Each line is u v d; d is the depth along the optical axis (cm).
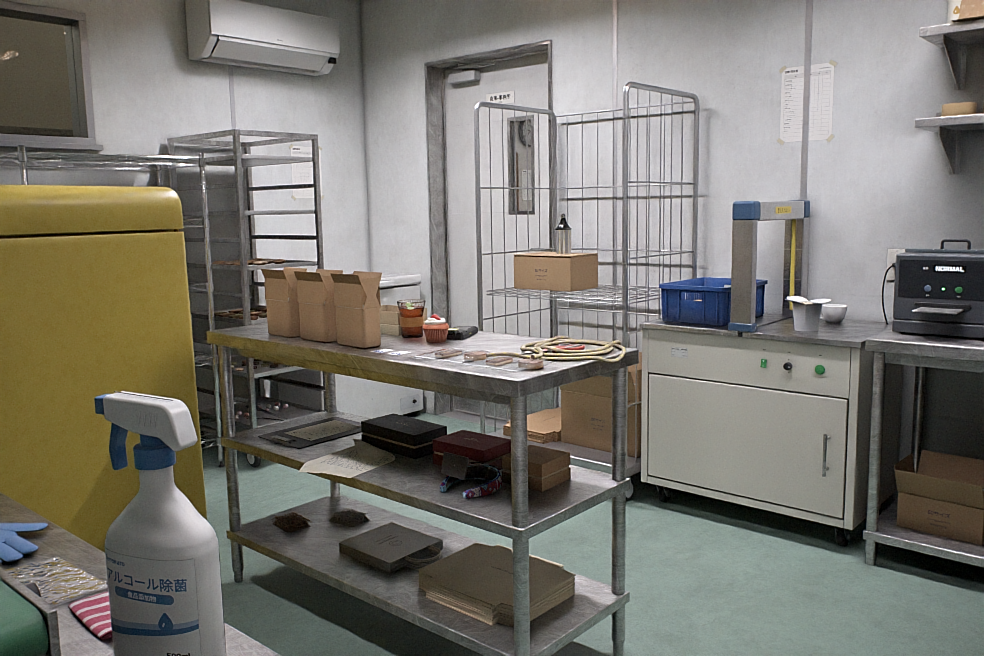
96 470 238.1
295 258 479.3
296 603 260.6
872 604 253.1
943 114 285.7
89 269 234.0
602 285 400.8
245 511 341.8
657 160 380.4
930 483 270.8
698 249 371.9
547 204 440.2
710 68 358.4
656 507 337.7
